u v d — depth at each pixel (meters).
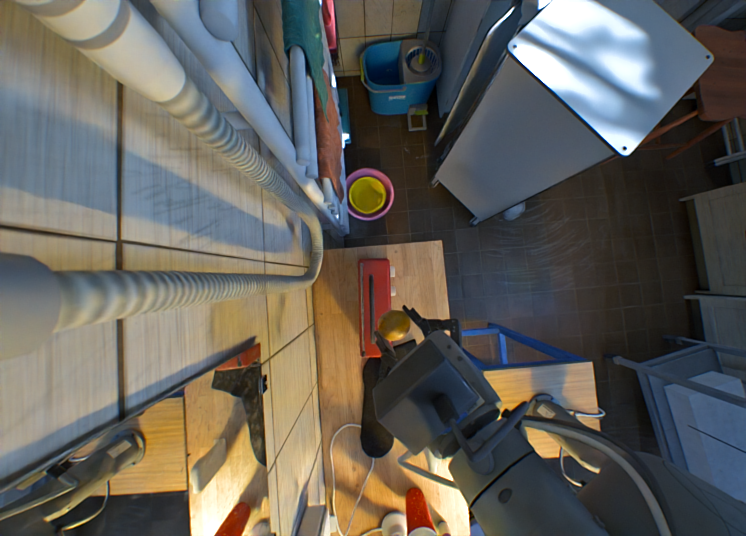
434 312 0.598
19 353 0.070
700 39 1.049
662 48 0.592
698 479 0.158
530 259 1.433
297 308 0.485
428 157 1.475
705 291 1.371
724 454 1.048
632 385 1.383
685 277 1.427
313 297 0.599
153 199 0.176
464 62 1.086
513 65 0.624
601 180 1.469
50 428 0.110
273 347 0.359
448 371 0.152
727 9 1.222
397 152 1.477
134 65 0.098
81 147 0.132
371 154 1.476
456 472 0.183
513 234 1.443
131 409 0.148
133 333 0.154
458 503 0.565
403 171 1.468
